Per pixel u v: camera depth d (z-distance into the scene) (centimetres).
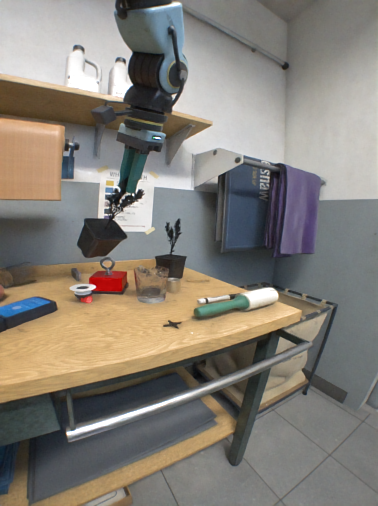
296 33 98.6
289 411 93.6
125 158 38.7
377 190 82.9
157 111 30.9
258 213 96.0
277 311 50.6
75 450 54.7
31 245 71.8
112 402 75.6
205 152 86.9
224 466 67.0
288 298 114.2
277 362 39.1
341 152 93.1
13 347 30.8
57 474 46.8
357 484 57.9
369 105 79.1
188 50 80.1
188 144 91.4
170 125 72.0
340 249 99.6
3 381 23.3
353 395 92.5
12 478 42.5
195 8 76.2
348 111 86.6
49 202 71.7
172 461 54.1
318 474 62.4
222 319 46.3
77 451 54.5
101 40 64.5
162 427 65.8
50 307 44.5
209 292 64.5
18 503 39.4
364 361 89.5
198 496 56.4
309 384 102.7
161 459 54.6
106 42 65.4
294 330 80.1
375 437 75.5
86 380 28.0
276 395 93.4
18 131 38.9
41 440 56.3
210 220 105.5
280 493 56.9
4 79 41.5
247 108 101.5
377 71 73.6
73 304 50.7
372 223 86.2
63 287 63.0
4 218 65.9
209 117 92.9
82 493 43.5
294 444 75.4
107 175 78.9
